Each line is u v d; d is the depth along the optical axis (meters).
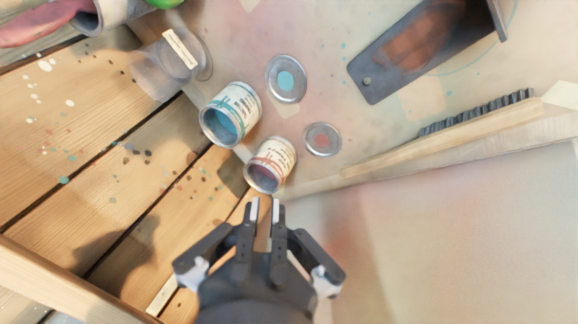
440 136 0.341
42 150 0.390
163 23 0.438
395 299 0.309
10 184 0.365
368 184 0.503
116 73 0.477
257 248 0.604
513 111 0.285
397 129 0.397
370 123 0.409
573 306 0.213
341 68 0.365
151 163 0.505
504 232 0.284
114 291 0.439
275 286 0.157
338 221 0.482
